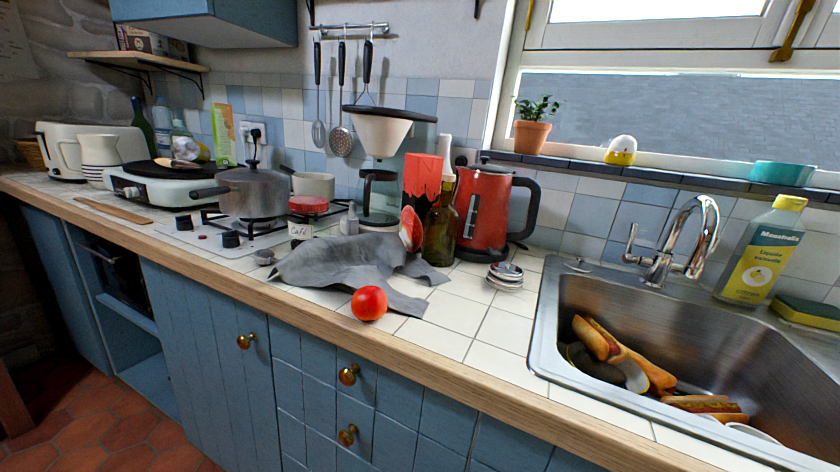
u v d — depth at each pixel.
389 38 0.906
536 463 0.410
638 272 0.763
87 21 1.294
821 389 0.451
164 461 1.057
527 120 0.834
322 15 0.979
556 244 0.856
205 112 1.346
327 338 0.464
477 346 0.429
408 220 0.712
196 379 0.833
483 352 0.418
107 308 1.137
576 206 0.806
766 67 0.668
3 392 1.025
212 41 1.101
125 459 1.051
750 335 0.592
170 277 0.725
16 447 1.050
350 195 1.125
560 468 0.396
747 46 0.672
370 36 0.929
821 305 0.599
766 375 0.549
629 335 0.694
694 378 0.658
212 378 0.786
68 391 1.270
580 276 0.711
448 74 0.862
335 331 0.451
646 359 0.691
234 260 0.602
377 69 0.950
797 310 0.581
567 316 0.743
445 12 0.819
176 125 1.095
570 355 0.664
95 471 1.008
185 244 0.649
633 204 0.749
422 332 0.446
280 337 0.593
